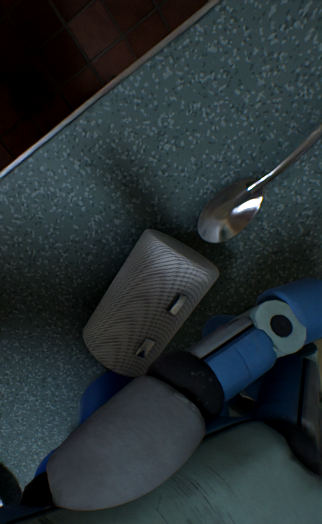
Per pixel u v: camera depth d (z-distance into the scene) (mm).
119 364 185
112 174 189
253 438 69
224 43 166
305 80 174
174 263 164
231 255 211
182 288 167
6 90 940
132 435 66
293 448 69
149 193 194
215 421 75
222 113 179
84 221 199
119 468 62
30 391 248
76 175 189
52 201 194
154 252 169
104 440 66
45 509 61
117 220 199
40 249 205
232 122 180
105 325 186
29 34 891
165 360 81
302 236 207
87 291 217
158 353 190
